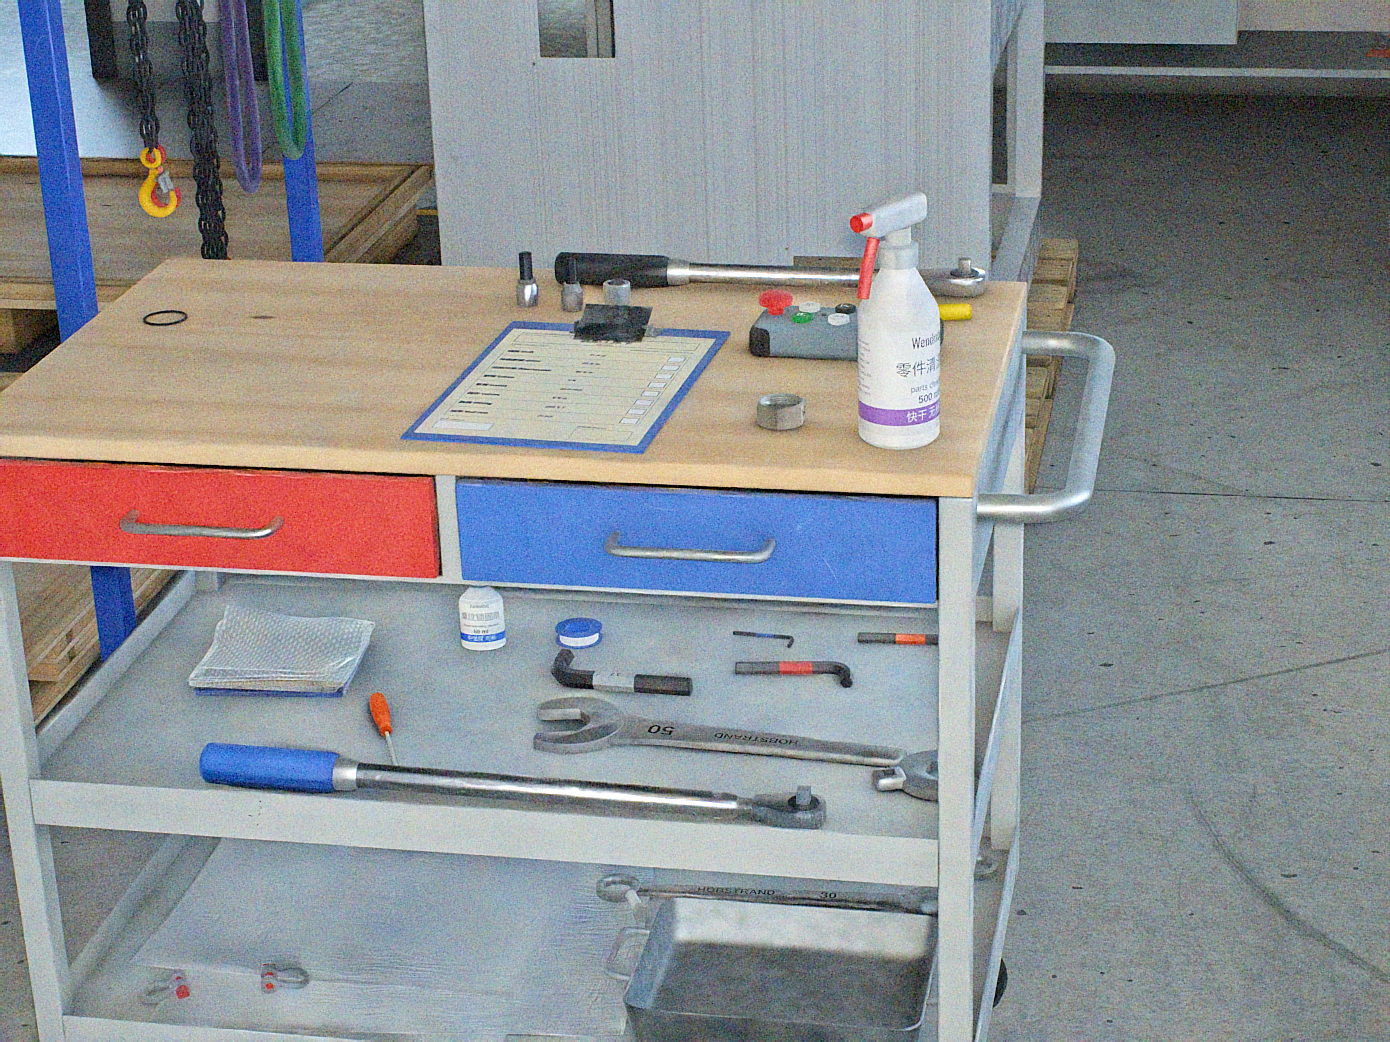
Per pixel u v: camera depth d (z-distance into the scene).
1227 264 5.696
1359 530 4.380
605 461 2.427
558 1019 2.795
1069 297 5.445
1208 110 6.876
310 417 2.551
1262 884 3.372
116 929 2.976
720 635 3.002
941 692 2.450
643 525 2.435
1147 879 3.392
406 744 2.785
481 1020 2.795
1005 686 2.817
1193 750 3.704
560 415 2.524
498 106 4.393
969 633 2.423
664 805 2.617
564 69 4.348
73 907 3.414
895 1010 2.788
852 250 4.370
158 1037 2.768
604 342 2.713
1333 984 3.159
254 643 2.952
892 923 2.877
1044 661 3.974
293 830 2.640
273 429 2.525
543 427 2.496
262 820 2.643
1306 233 5.880
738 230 4.394
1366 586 4.180
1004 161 6.495
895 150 4.294
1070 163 6.459
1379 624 4.053
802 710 2.827
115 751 2.792
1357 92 6.955
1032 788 3.619
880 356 2.393
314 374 2.663
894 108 4.268
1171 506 4.498
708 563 2.437
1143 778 3.635
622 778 2.702
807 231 4.373
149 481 2.515
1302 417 4.857
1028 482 4.514
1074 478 2.452
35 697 3.821
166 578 4.241
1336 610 4.103
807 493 2.577
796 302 2.821
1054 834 3.504
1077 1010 3.126
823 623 3.023
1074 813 3.553
